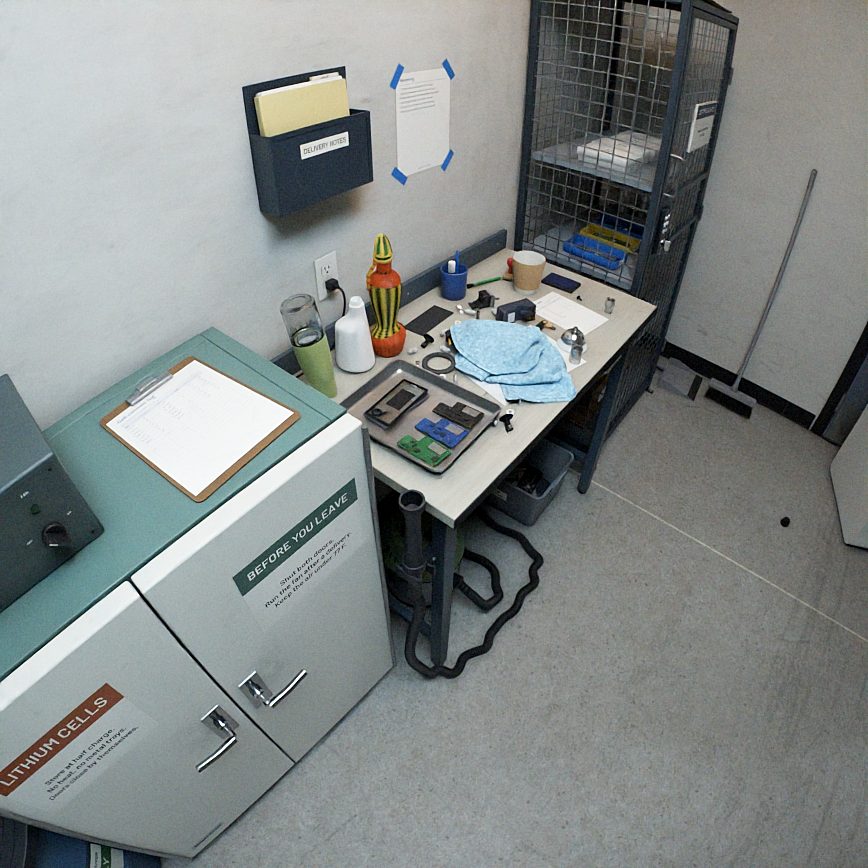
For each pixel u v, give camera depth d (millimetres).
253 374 961
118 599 636
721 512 2129
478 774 1445
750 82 1773
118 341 940
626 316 1546
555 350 1360
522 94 1536
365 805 1376
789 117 1750
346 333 1257
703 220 2324
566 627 1795
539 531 2090
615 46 1775
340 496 925
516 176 1745
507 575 1952
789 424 2521
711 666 1648
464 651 1717
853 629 1675
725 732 1472
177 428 857
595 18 1616
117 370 966
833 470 2224
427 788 1416
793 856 1130
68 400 903
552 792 1393
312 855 1259
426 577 1676
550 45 1470
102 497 754
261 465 803
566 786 1403
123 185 796
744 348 2544
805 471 2282
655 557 1986
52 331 817
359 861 1253
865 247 1822
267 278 1165
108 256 841
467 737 1530
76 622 606
